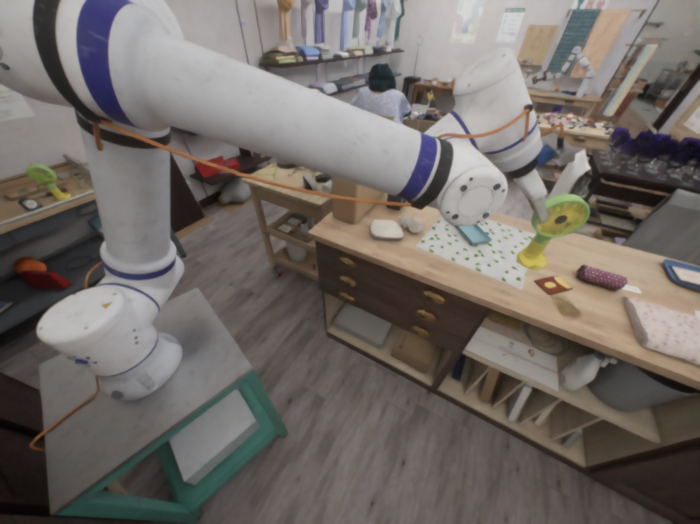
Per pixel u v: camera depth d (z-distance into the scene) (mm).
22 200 1364
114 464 600
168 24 407
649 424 926
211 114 300
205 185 2801
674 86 7827
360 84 4173
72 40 245
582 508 1124
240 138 324
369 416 1371
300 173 1603
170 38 282
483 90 414
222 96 291
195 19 2188
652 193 1684
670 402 910
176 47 279
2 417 896
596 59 3908
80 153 1871
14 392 1128
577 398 986
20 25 237
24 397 1157
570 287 865
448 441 1296
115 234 568
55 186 1456
